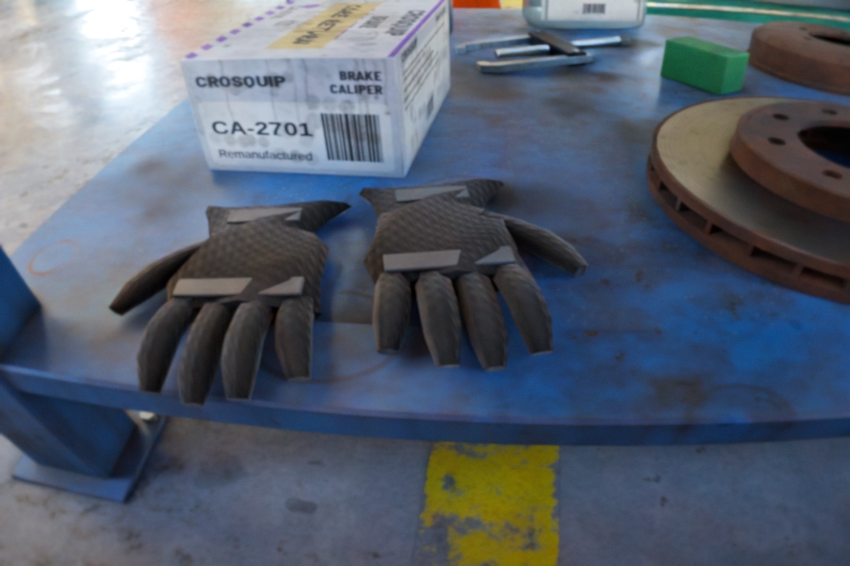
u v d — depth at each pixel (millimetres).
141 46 1635
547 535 412
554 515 429
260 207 467
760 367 326
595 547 400
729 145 502
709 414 299
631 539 404
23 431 395
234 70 474
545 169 537
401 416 311
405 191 470
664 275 405
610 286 397
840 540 375
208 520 424
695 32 956
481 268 382
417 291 368
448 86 699
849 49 718
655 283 398
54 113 1202
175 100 1218
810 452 459
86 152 1017
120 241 453
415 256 390
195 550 397
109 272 418
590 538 408
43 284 405
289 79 474
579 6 916
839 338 341
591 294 391
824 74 706
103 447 444
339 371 337
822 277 378
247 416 328
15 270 359
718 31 969
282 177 534
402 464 479
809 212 408
